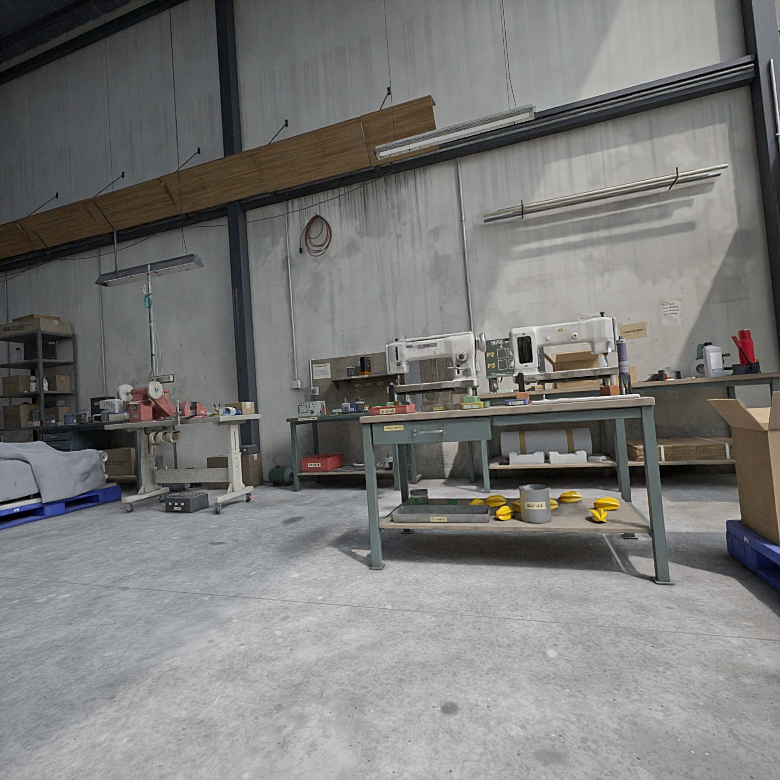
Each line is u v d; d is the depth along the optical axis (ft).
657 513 5.289
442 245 13.962
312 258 15.441
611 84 12.471
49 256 19.261
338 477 14.994
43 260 19.660
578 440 11.616
